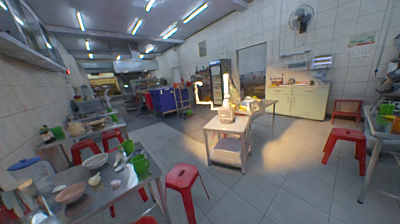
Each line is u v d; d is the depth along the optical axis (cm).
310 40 286.7
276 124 294.1
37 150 141.8
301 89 288.4
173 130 329.1
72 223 54.8
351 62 250.0
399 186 125.1
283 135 243.2
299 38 300.3
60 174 88.1
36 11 299.7
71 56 676.3
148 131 342.0
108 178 78.8
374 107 140.8
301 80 319.0
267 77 380.5
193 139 268.8
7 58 145.6
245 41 402.7
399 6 198.4
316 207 115.3
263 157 188.8
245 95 696.4
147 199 142.5
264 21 346.8
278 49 339.2
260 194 133.3
